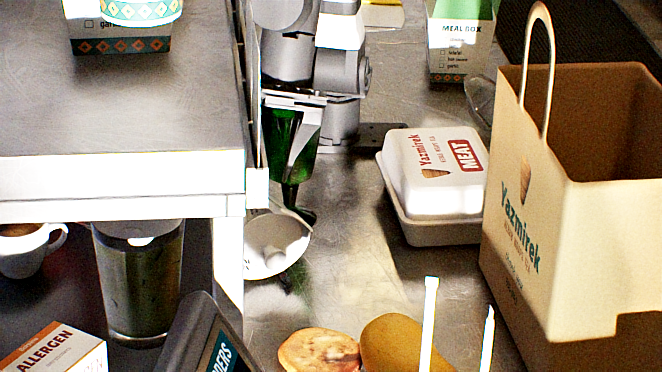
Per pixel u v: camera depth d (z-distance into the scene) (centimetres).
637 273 121.9
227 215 92.5
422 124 180.4
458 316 140.2
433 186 149.5
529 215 129.2
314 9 134.1
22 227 135.7
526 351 132.0
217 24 109.4
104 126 92.3
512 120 133.4
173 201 91.4
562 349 124.7
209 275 137.1
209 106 95.6
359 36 163.6
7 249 131.6
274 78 133.7
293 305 141.0
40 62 101.6
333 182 165.2
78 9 100.5
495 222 141.5
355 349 131.8
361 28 165.2
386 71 195.6
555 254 121.5
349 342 132.8
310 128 134.2
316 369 128.7
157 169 90.0
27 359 114.9
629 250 120.5
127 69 100.9
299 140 136.6
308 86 135.6
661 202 118.5
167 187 90.8
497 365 132.8
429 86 191.4
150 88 98.0
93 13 100.9
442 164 154.3
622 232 119.4
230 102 96.3
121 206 91.1
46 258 138.8
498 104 138.2
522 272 132.3
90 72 100.2
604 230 119.0
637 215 118.8
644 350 126.5
